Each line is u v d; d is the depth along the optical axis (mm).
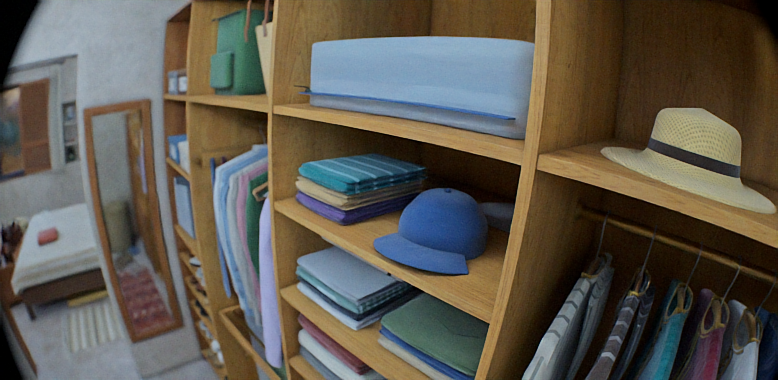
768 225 239
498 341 523
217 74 1235
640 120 765
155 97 1673
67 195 3815
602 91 629
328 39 877
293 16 782
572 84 473
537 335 731
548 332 537
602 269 629
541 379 534
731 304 569
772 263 537
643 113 755
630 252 846
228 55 1167
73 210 3207
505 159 460
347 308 844
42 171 3386
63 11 1053
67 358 1803
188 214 1750
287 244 971
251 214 1180
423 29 1117
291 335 1065
